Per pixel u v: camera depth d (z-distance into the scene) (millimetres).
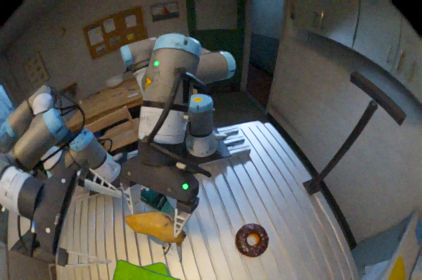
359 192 981
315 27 571
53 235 120
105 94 1494
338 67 786
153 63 142
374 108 190
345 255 365
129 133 1452
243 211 495
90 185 200
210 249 433
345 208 1180
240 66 2252
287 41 1159
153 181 202
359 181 967
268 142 678
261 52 3104
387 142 602
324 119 1209
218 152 590
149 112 163
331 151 1246
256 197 519
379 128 644
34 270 732
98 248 429
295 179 553
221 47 1905
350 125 929
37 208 115
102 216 497
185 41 137
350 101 836
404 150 453
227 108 2359
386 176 665
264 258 407
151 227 252
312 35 825
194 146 552
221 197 526
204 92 2570
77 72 1519
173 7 1252
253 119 2180
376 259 466
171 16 1374
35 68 959
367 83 178
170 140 181
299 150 1741
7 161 102
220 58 235
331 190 1356
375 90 165
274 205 499
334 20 391
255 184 548
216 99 2537
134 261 412
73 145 374
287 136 1896
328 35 524
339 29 412
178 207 211
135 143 2010
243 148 605
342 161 1133
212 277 386
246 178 563
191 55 144
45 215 121
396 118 139
